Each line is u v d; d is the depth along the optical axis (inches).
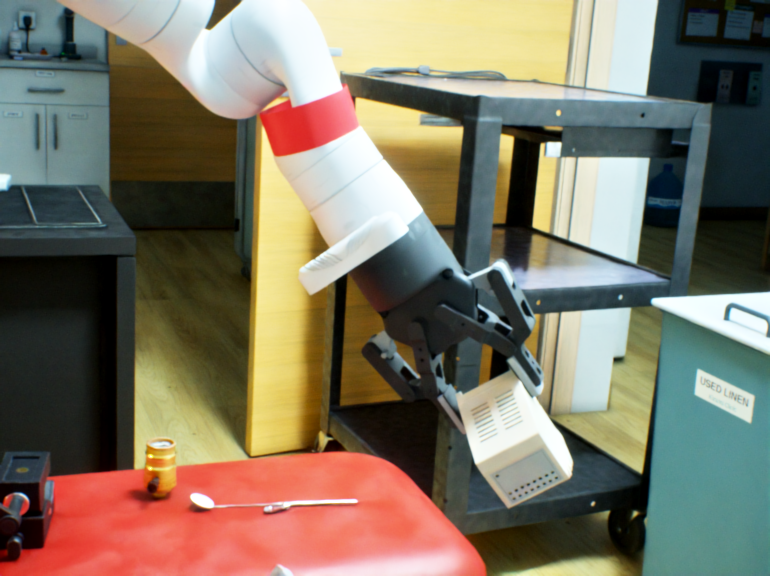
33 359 88.30
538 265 94.81
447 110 82.35
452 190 118.23
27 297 86.82
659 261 230.83
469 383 83.88
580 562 96.88
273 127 30.79
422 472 95.33
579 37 121.99
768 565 72.48
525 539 100.59
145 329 158.58
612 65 124.13
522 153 111.66
